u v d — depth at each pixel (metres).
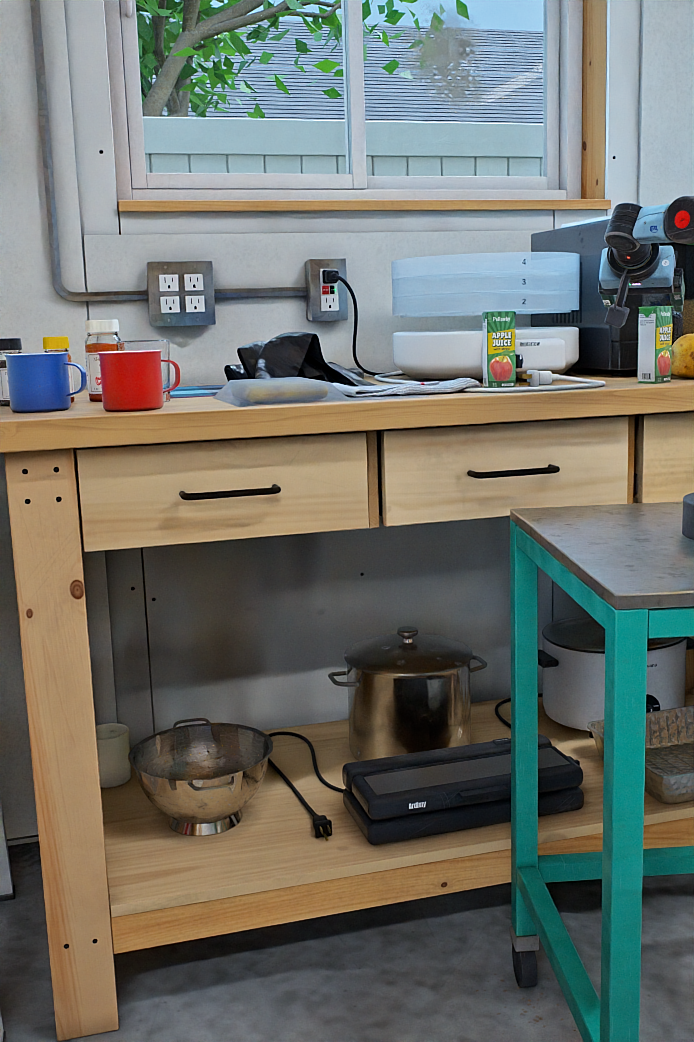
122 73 2.024
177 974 1.703
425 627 2.266
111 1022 1.567
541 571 2.318
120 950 1.554
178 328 2.011
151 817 1.809
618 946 1.122
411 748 1.934
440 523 2.235
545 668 2.156
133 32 2.025
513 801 1.595
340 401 1.510
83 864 1.515
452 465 1.567
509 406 1.541
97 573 2.047
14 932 1.835
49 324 1.948
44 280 1.933
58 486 1.418
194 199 2.098
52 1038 1.559
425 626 2.265
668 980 1.648
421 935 1.789
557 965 1.368
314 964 1.718
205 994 1.650
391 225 2.100
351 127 2.166
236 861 1.653
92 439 1.390
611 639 1.072
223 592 2.133
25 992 1.669
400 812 1.672
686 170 2.238
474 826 1.719
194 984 1.675
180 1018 1.595
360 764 1.792
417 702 1.918
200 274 1.954
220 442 1.469
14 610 2.017
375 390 1.557
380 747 1.951
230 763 1.874
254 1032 1.558
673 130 2.215
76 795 1.495
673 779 1.768
